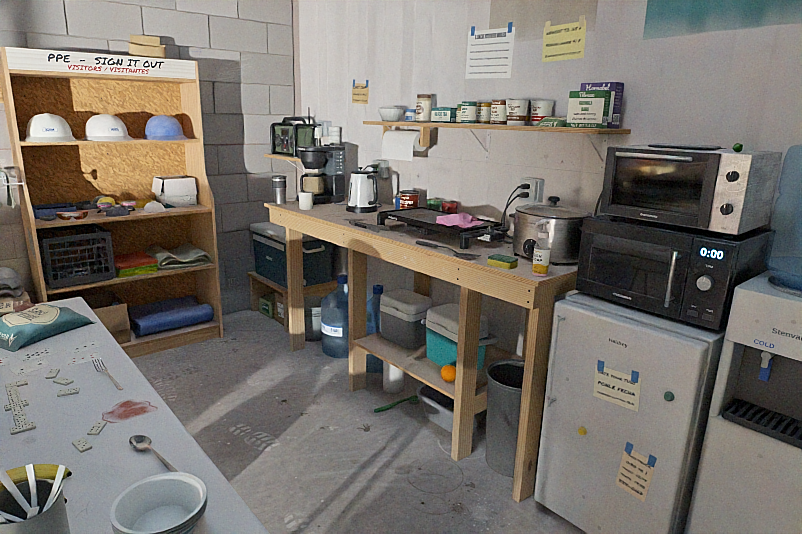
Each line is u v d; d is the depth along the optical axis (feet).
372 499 6.754
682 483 5.325
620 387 5.454
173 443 3.737
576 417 5.931
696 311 5.119
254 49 11.911
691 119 6.174
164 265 10.577
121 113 10.459
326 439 7.995
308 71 12.153
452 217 7.652
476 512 6.566
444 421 8.263
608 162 5.662
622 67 6.692
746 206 4.852
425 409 8.583
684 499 5.435
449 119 8.610
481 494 6.886
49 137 8.964
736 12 5.654
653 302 5.436
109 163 10.519
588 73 7.050
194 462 3.539
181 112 11.182
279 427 8.274
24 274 10.023
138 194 10.993
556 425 6.160
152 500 3.021
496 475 7.263
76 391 4.350
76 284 9.580
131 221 11.021
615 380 5.486
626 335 5.320
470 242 7.547
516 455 6.649
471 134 8.761
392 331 9.009
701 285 4.983
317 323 11.343
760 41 5.534
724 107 5.893
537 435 6.659
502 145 8.316
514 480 6.742
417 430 8.279
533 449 6.673
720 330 5.132
